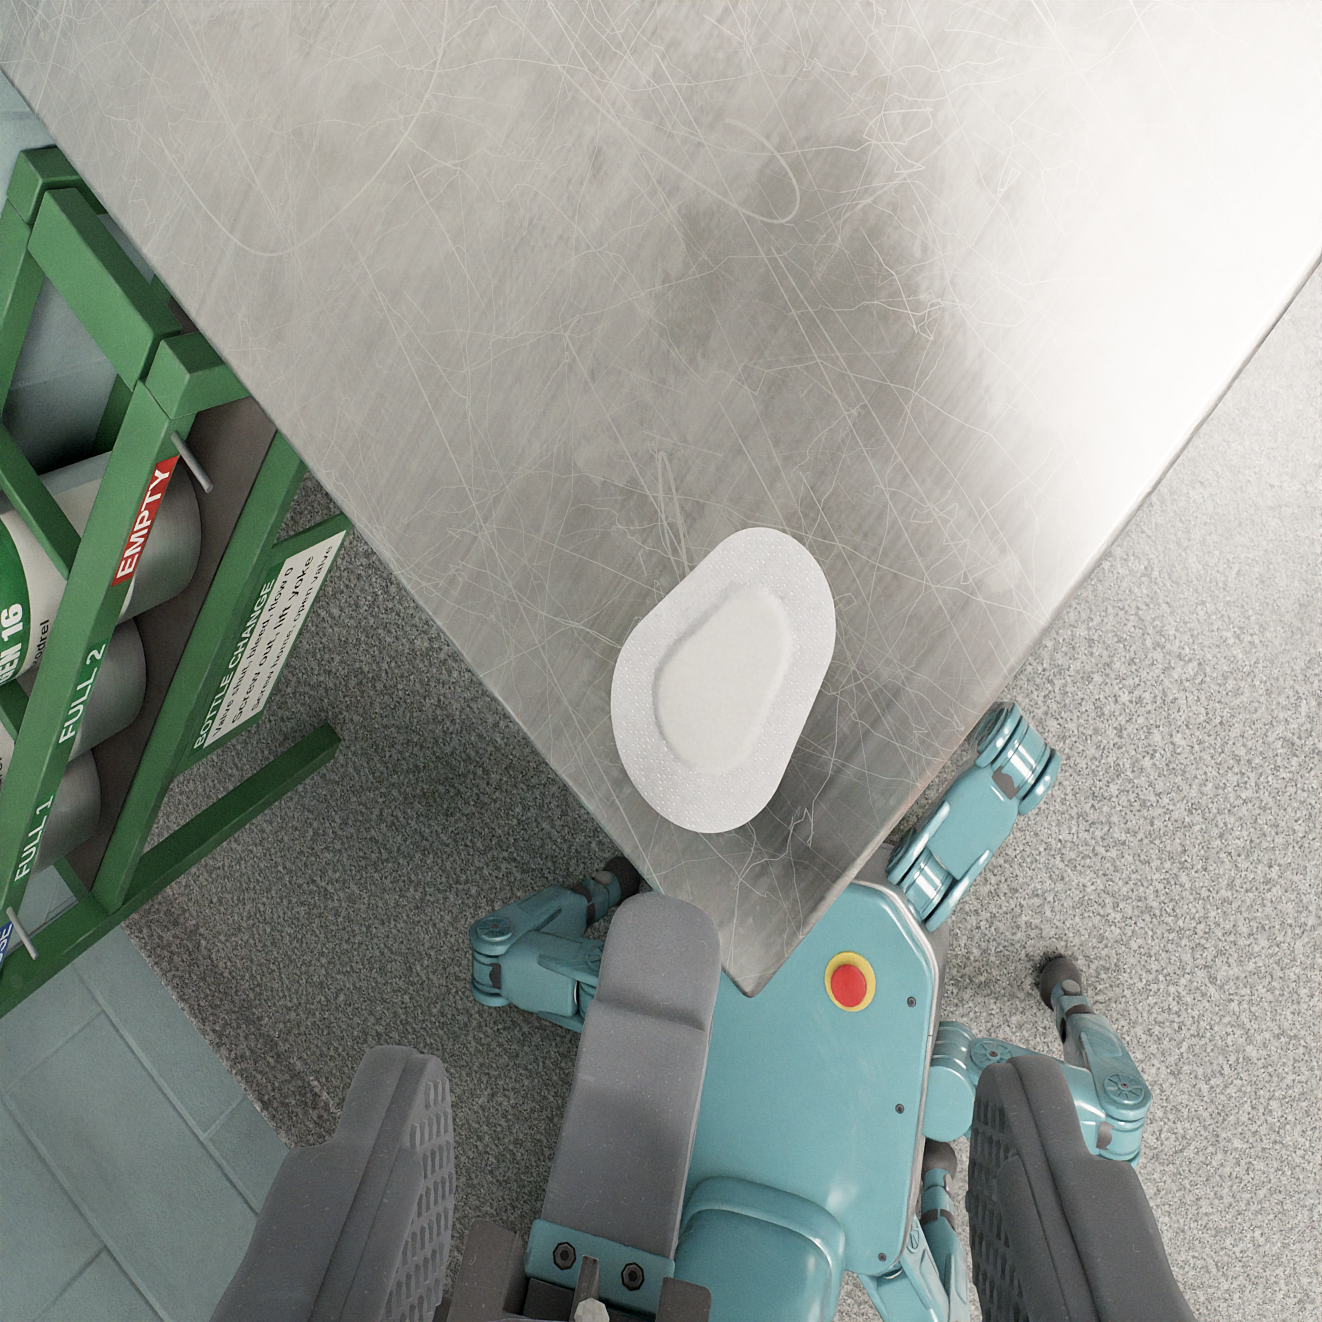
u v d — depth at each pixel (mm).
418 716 1495
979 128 295
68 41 381
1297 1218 1260
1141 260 289
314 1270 123
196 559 983
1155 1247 125
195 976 1677
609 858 1449
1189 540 1143
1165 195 283
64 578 791
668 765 366
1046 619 319
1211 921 1221
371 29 343
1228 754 1177
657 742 365
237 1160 1557
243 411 943
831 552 335
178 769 1096
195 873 1700
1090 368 300
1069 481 308
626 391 344
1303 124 267
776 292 323
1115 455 303
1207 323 287
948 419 315
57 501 842
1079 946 1278
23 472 809
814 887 360
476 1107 1616
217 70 364
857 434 324
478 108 338
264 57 357
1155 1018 1267
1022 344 304
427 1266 154
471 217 347
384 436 374
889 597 332
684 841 371
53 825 1038
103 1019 1536
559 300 344
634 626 360
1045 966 1296
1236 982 1226
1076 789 1240
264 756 1599
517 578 369
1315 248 273
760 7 306
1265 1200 1269
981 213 300
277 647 1142
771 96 310
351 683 1519
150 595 942
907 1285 1169
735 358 331
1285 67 265
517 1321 73
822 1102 1118
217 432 957
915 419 318
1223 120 274
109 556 771
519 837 1486
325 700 1540
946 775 1285
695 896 374
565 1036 1535
